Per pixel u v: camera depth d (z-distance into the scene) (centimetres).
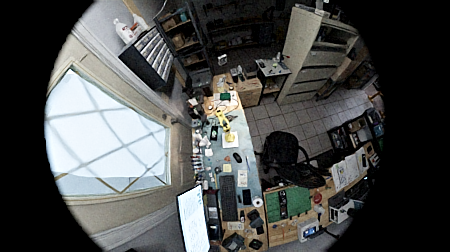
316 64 79.4
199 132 103.6
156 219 42.0
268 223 54.2
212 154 90.9
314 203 48.3
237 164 82.1
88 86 25.6
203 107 115.7
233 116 97.8
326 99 147.3
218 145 93.4
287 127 154.2
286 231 45.5
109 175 30.4
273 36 245.5
